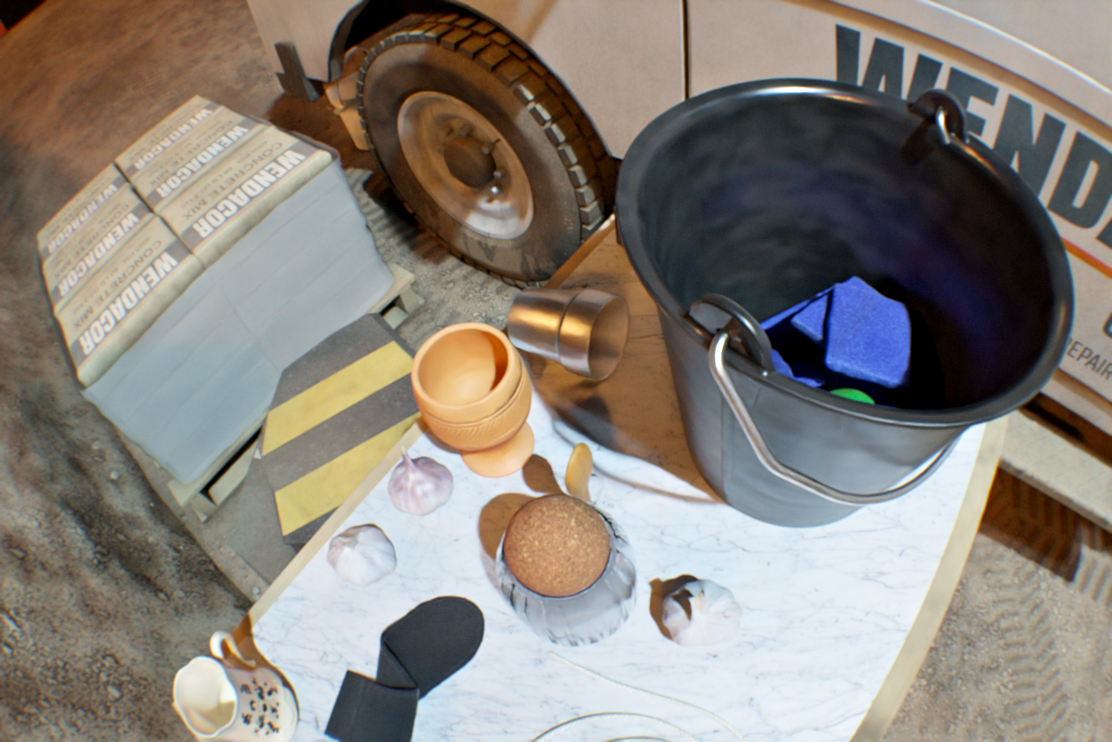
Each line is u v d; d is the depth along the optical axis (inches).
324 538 20.66
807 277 21.37
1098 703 30.79
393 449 22.66
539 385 23.61
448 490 20.36
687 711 15.85
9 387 53.24
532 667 17.30
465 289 70.88
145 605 40.18
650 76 36.58
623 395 22.92
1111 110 17.11
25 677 22.98
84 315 43.45
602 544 14.29
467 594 18.99
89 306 44.08
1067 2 15.45
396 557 19.99
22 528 35.50
